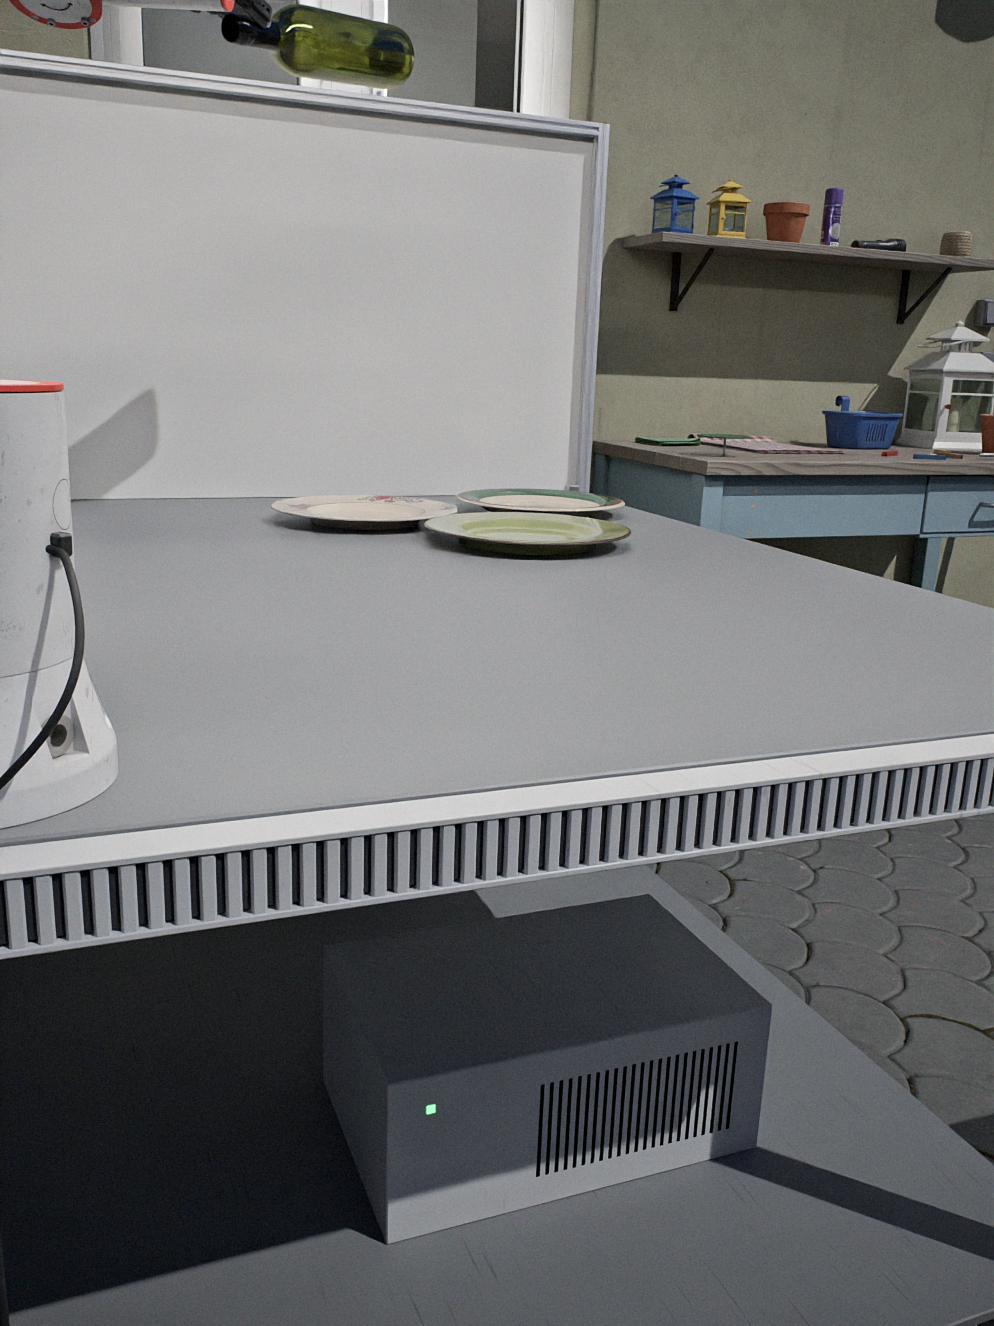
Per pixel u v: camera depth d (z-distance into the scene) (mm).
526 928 1305
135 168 1641
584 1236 1081
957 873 2437
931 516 2580
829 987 1967
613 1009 1148
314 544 1402
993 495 2629
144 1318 972
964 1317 1004
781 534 2452
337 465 1863
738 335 2877
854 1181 1168
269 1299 996
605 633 995
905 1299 1021
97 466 1725
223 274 1722
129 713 730
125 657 861
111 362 1696
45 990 1459
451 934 1286
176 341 1722
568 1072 1089
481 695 798
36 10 983
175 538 1408
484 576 1235
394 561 1306
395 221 1797
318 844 570
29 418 537
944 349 2956
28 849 536
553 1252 1060
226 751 668
